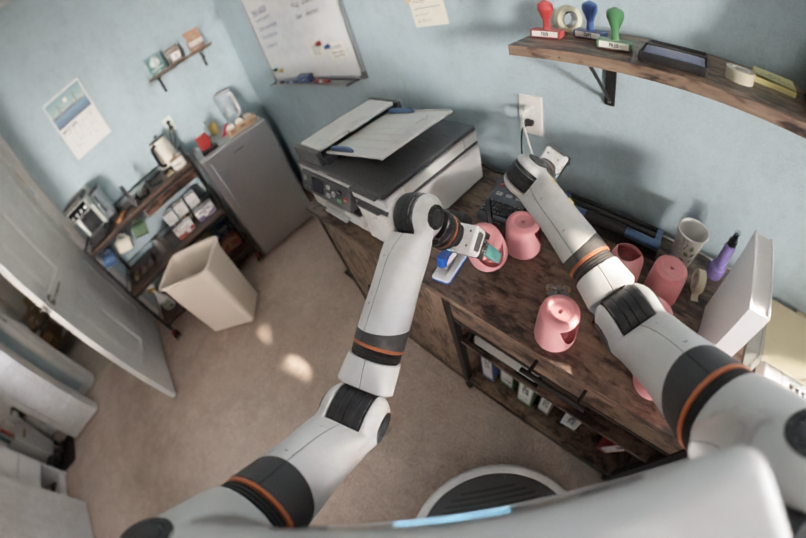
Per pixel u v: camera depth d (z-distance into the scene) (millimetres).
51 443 1474
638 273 579
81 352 2153
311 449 314
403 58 947
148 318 1989
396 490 1094
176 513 172
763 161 385
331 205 977
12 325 1216
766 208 426
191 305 1642
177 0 1332
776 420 108
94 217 1379
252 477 246
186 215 1938
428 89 980
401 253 454
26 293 804
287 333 1731
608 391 509
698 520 63
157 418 1522
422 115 846
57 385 1364
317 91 1465
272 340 1723
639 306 362
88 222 1356
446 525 111
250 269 2180
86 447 1440
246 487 233
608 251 444
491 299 707
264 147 1834
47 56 906
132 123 1522
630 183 692
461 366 1148
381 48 974
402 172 766
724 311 397
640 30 431
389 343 442
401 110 919
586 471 958
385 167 800
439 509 817
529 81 712
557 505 103
